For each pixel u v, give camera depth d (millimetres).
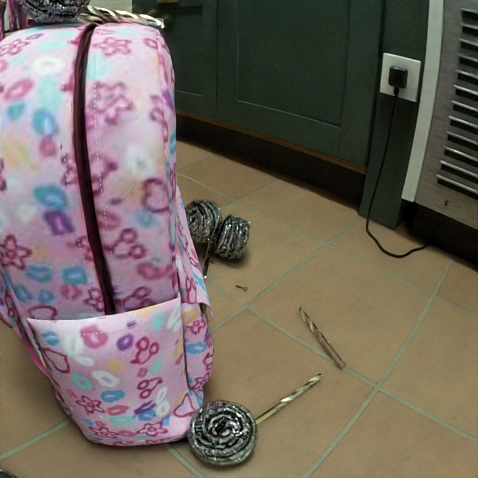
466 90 524
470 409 375
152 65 256
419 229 748
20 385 429
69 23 305
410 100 638
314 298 606
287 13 770
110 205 255
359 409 412
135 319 290
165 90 257
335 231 785
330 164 919
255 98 939
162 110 253
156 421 347
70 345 274
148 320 297
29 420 382
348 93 738
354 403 421
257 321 563
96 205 252
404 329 530
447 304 569
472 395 395
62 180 236
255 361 495
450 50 522
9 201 227
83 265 271
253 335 538
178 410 372
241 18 867
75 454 351
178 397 365
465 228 659
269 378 468
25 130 220
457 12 478
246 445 346
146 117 248
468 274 637
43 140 224
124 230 269
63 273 267
